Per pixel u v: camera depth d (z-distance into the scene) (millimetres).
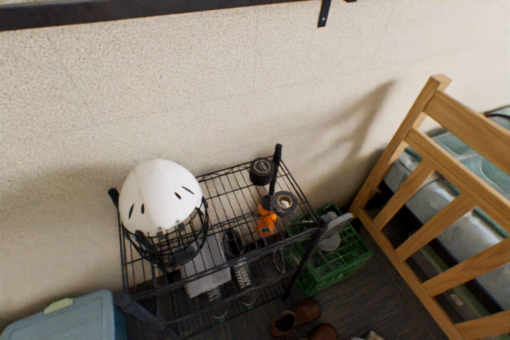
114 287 1195
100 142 617
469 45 901
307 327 1247
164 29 493
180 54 539
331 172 1195
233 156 845
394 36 734
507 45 994
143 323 1237
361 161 1234
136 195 525
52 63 463
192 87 606
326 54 687
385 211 1193
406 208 1149
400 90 937
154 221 523
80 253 905
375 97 909
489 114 1343
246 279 1114
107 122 587
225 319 1139
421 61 862
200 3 429
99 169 673
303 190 1218
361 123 995
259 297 1331
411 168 1067
